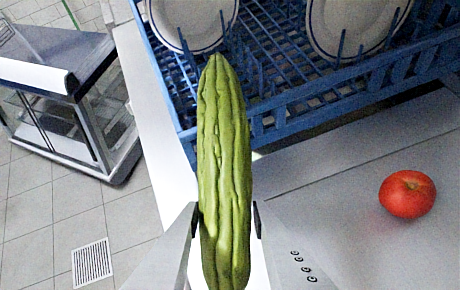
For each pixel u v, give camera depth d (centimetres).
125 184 171.3
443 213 41.6
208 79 22.2
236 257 17.8
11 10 221.5
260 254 44.9
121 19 91.5
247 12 75.0
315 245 43.6
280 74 61.8
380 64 46.5
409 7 54.3
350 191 46.5
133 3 74.0
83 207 170.2
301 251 13.6
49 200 179.3
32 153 205.1
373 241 42.0
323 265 42.0
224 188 18.8
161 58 75.2
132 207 162.0
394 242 41.3
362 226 43.4
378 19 55.9
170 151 60.1
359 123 52.7
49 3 224.4
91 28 245.8
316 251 43.2
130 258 146.8
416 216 39.2
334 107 51.8
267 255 14.9
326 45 55.8
